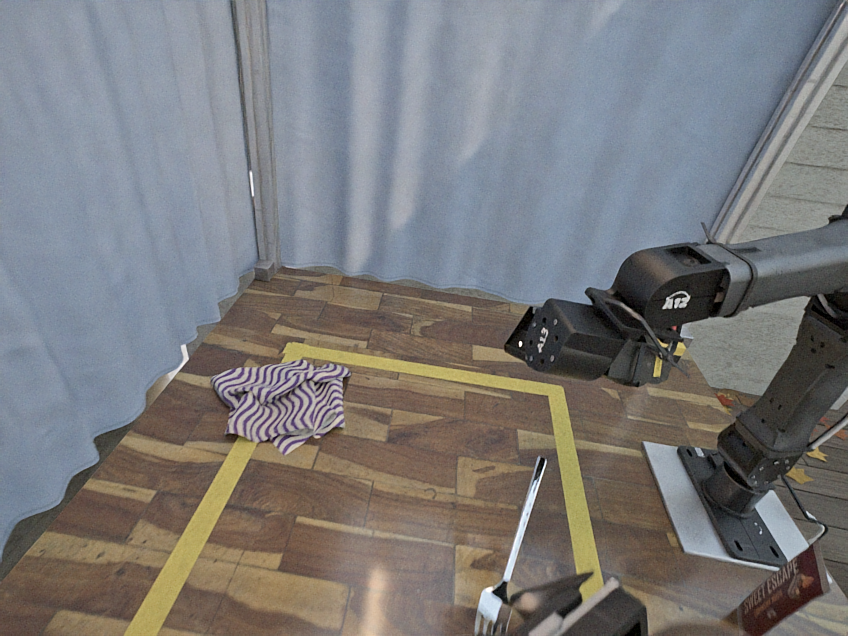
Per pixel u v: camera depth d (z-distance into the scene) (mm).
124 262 647
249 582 534
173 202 757
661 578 592
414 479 674
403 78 878
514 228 1027
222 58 823
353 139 946
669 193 929
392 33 848
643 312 406
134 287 678
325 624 507
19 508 557
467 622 524
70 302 557
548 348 422
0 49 431
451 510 639
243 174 966
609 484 704
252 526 589
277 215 1053
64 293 548
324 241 1123
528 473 705
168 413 724
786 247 409
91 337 596
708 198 933
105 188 586
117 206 610
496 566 581
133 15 603
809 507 1768
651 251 419
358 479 664
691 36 789
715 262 395
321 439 716
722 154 888
